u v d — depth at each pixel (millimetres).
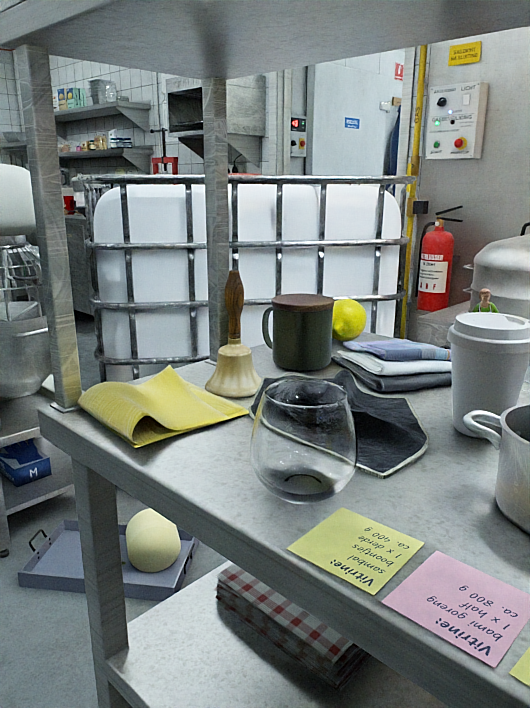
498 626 352
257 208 2038
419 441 582
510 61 2604
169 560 1744
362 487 516
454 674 334
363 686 755
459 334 589
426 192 3024
